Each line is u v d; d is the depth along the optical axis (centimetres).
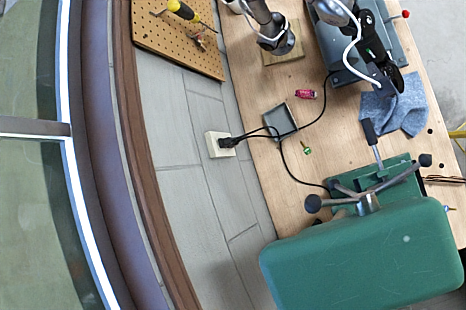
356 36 65.6
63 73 36.2
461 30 188.9
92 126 38.9
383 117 87.6
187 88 65.8
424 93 91.3
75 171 34.6
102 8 40.9
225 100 86.5
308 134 93.6
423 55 187.5
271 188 92.1
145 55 51.3
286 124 93.4
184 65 66.2
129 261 36.9
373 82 60.2
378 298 31.7
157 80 54.0
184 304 38.6
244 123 94.1
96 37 40.4
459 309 123.4
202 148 65.3
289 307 31.6
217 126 76.5
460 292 138.4
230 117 86.7
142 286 36.5
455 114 184.0
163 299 36.3
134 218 37.5
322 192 91.9
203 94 73.4
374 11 90.1
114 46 41.4
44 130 29.9
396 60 91.8
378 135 88.3
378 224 32.9
